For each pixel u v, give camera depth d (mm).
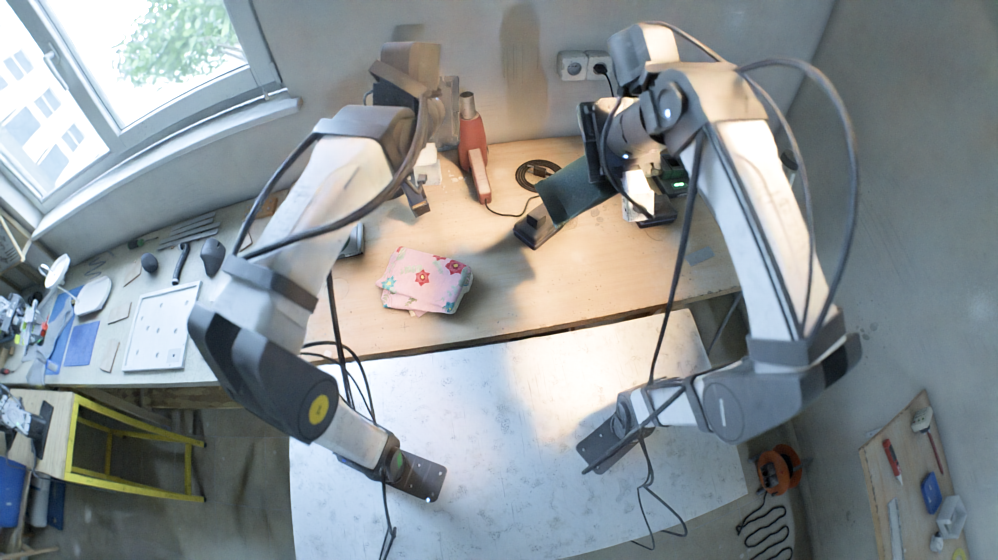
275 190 1009
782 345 183
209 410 1354
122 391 1140
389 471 458
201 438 1273
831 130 829
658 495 515
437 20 693
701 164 234
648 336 677
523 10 701
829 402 971
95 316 766
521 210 885
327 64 721
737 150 202
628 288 759
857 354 172
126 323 754
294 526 488
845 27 598
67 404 550
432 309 724
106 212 807
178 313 769
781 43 766
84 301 785
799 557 891
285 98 778
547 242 830
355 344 707
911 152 525
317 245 250
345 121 284
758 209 199
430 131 366
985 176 298
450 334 716
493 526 505
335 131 280
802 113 942
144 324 749
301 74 722
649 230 843
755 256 211
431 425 601
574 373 645
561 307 741
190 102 709
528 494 533
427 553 479
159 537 942
